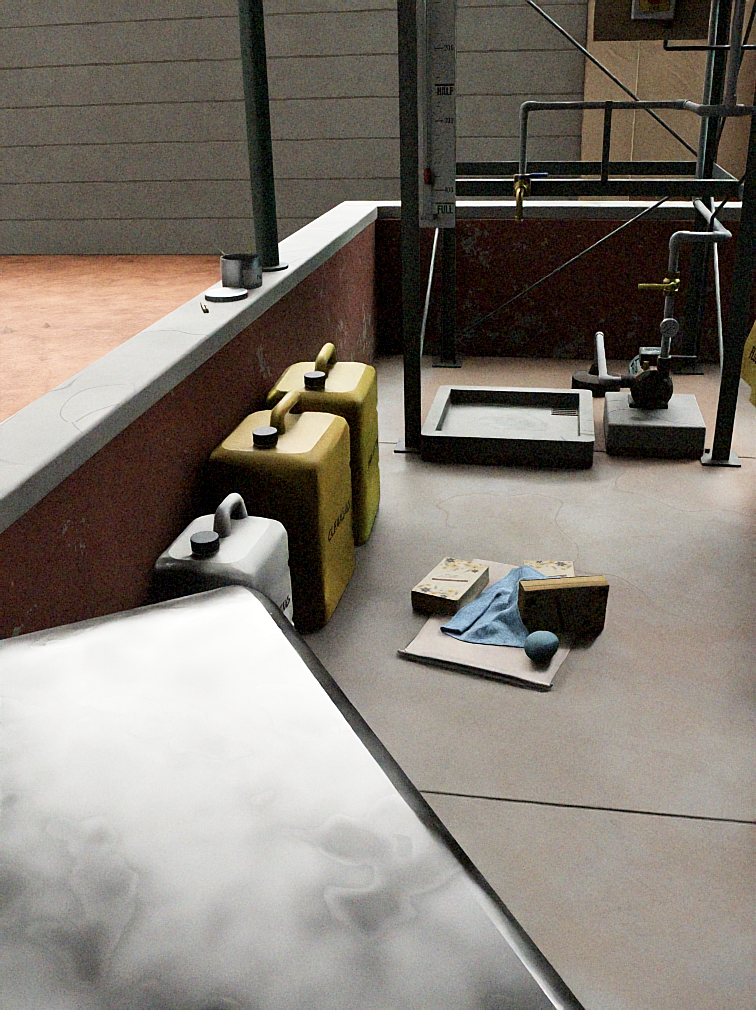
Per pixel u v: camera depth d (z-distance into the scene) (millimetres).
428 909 139
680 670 1875
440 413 3007
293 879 144
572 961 1275
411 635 2015
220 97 5691
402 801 159
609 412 2934
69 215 6158
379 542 2407
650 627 2018
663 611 2075
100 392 1658
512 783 1596
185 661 198
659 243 3573
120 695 188
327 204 5847
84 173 6026
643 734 1701
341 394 2235
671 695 1802
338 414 2236
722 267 3569
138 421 1700
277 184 5848
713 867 1416
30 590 1370
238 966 130
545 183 2906
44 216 6189
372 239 3693
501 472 2790
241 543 1724
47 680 193
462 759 1655
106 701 186
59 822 156
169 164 5910
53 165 6038
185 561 1674
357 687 1853
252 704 184
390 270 3792
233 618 213
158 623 213
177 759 170
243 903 140
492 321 3806
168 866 147
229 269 2357
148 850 150
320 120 5648
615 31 2395
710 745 1668
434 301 3813
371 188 5762
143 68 5696
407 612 2100
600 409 3261
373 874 145
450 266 3651
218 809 158
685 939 1301
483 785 1594
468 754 1666
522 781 1600
